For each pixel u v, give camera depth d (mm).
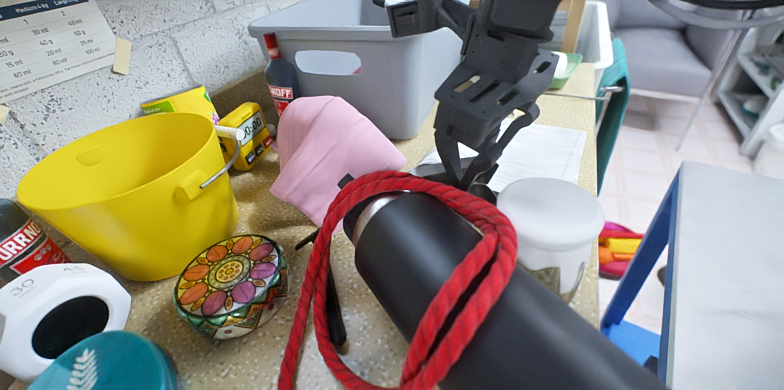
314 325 271
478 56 262
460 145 450
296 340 262
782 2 206
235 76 573
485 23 231
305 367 255
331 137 376
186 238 318
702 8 1707
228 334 260
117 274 346
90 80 395
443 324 190
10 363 226
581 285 287
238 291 266
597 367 154
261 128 481
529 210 234
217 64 538
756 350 378
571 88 580
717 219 528
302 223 380
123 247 293
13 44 328
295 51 456
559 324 172
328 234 282
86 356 224
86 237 280
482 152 259
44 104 362
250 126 459
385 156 385
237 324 256
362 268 255
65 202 329
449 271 203
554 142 447
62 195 328
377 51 411
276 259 288
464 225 240
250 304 256
